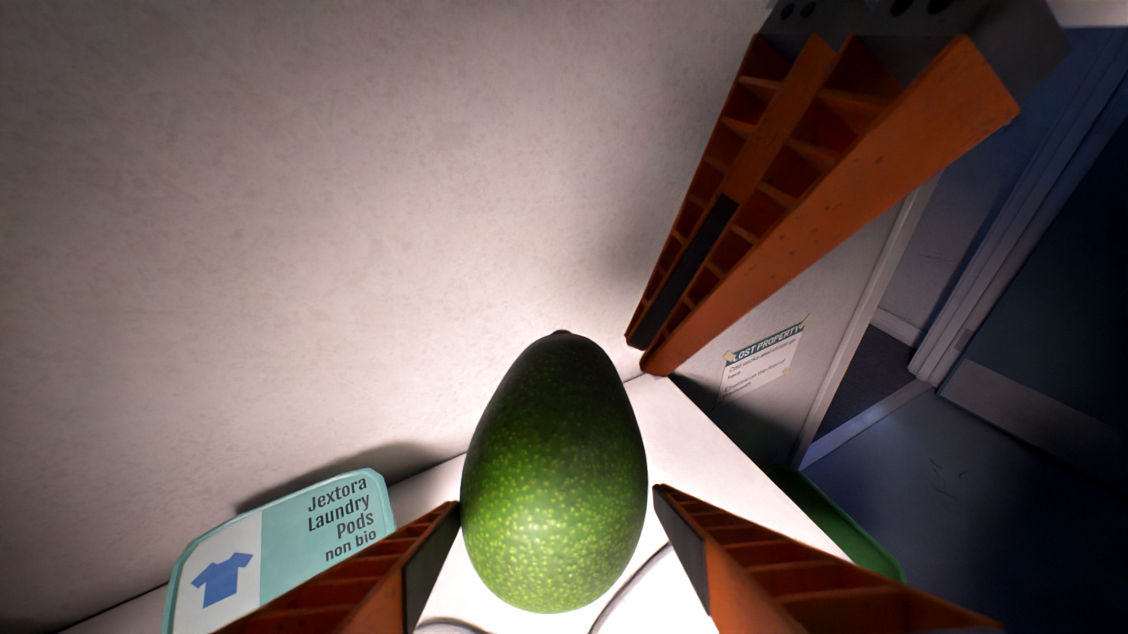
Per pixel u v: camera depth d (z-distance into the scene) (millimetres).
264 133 308
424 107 348
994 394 1607
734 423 973
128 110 270
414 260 410
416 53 327
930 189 812
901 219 831
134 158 282
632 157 470
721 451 571
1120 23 75
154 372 353
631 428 155
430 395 505
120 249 302
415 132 354
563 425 141
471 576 457
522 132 397
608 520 135
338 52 304
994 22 79
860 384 1838
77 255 293
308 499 423
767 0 450
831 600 74
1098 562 1272
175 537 440
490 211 422
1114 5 72
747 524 112
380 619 88
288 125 312
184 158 294
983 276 1547
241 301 357
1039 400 1506
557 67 382
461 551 477
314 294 382
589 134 431
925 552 1303
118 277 310
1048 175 1327
